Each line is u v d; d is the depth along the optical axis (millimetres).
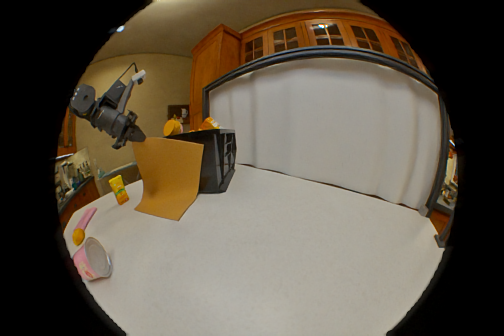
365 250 131
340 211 257
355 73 202
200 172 324
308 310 73
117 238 117
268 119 497
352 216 230
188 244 176
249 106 545
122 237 129
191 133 271
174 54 1062
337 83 269
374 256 110
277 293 105
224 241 194
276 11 424
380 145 245
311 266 138
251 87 491
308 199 325
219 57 667
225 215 266
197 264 141
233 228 228
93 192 496
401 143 175
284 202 316
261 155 576
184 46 952
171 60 1104
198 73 895
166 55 951
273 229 225
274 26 477
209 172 325
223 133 337
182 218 242
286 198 335
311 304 80
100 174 595
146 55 618
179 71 1378
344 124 318
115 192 210
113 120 97
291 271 136
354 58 158
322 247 169
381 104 189
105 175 645
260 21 664
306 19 293
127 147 1103
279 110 453
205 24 575
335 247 162
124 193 254
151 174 269
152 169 262
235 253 171
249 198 339
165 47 738
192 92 1038
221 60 704
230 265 148
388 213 197
